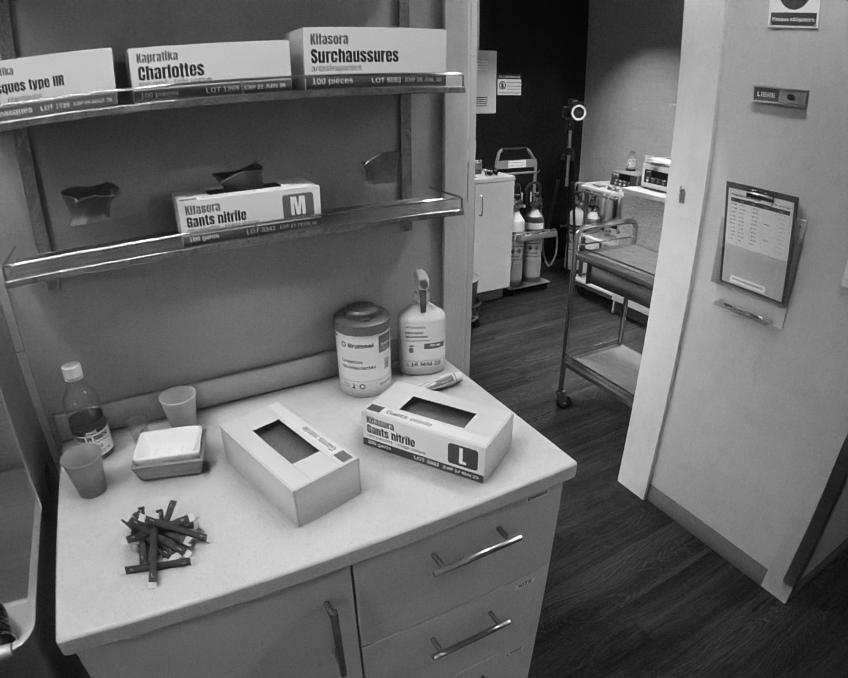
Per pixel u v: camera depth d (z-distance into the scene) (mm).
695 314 1787
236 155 995
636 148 3934
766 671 1414
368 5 994
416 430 945
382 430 985
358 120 1075
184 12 858
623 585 1769
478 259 3852
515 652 1179
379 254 1209
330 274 1174
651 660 1500
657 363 1958
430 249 1263
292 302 1158
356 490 890
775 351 1545
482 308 3980
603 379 2489
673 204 1750
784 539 1606
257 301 1121
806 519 1526
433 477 936
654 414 2016
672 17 3358
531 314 3873
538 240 4164
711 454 1830
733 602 1660
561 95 4153
